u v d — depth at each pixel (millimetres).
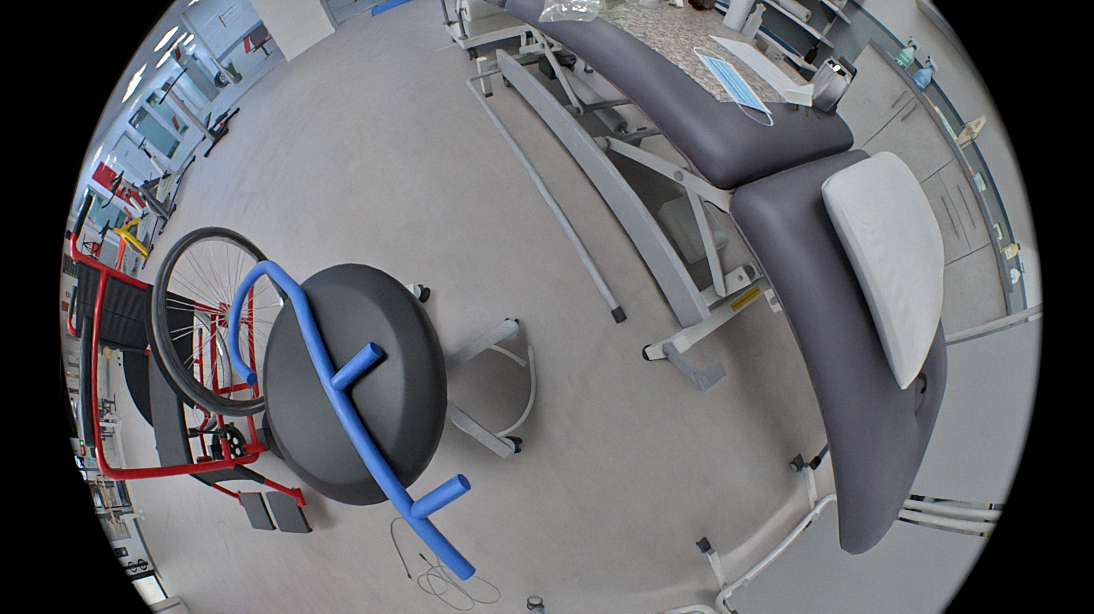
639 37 269
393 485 244
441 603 566
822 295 189
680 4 326
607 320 788
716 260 546
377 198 883
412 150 936
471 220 856
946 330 409
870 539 114
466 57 1117
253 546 511
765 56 305
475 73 1066
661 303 800
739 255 844
